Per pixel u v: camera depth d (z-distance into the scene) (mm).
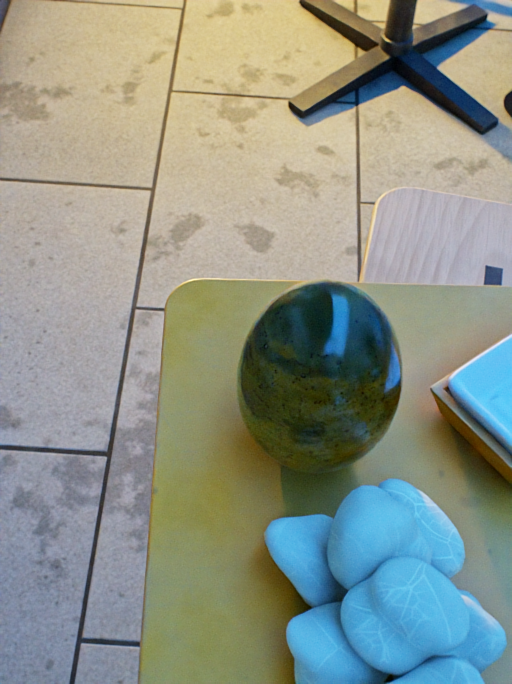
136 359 1644
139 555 1431
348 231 1846
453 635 516
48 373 1619
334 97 2059
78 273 1753
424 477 677
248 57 2152
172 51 2153
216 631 604
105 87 2068
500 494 672
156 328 1686
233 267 1778
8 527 1449
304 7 2275
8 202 1852
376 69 2096
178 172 1922
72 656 1337
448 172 1957
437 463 684
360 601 544
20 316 1688
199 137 1987
